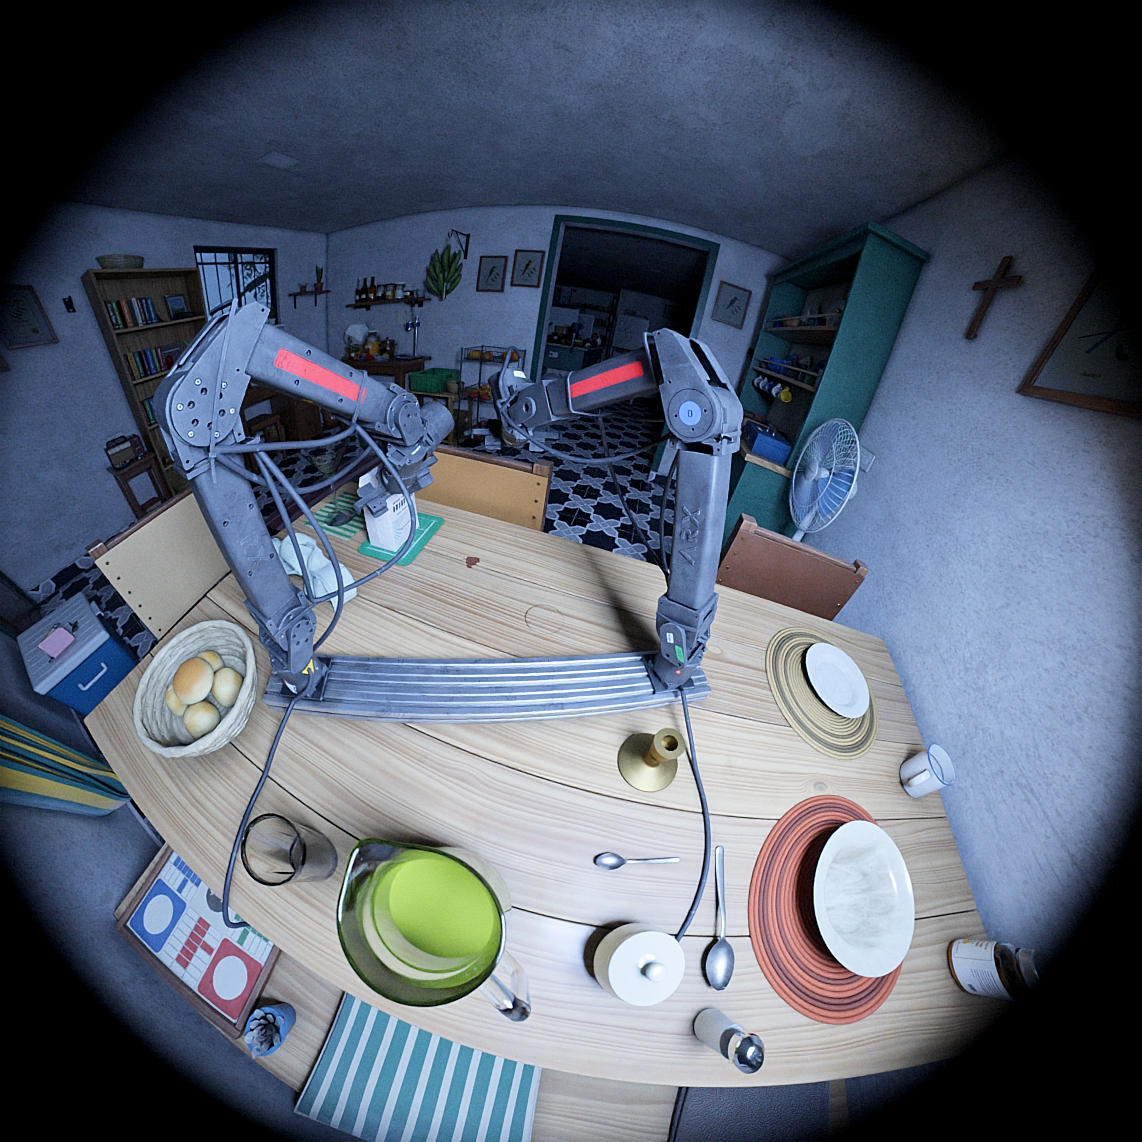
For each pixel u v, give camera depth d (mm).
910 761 373
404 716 391
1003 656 315
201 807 222
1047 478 256
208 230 1006
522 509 812
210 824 213
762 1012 150
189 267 1041
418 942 161
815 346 1310
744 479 1262
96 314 667
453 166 1055
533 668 476
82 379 747
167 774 226
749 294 1753
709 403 272
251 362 172
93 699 544
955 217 337
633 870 301
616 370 344
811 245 1133
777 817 350
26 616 564
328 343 2753
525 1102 150
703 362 326
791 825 337
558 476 2745
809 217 871
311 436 2713
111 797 332
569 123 676
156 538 445
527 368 2613
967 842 248
